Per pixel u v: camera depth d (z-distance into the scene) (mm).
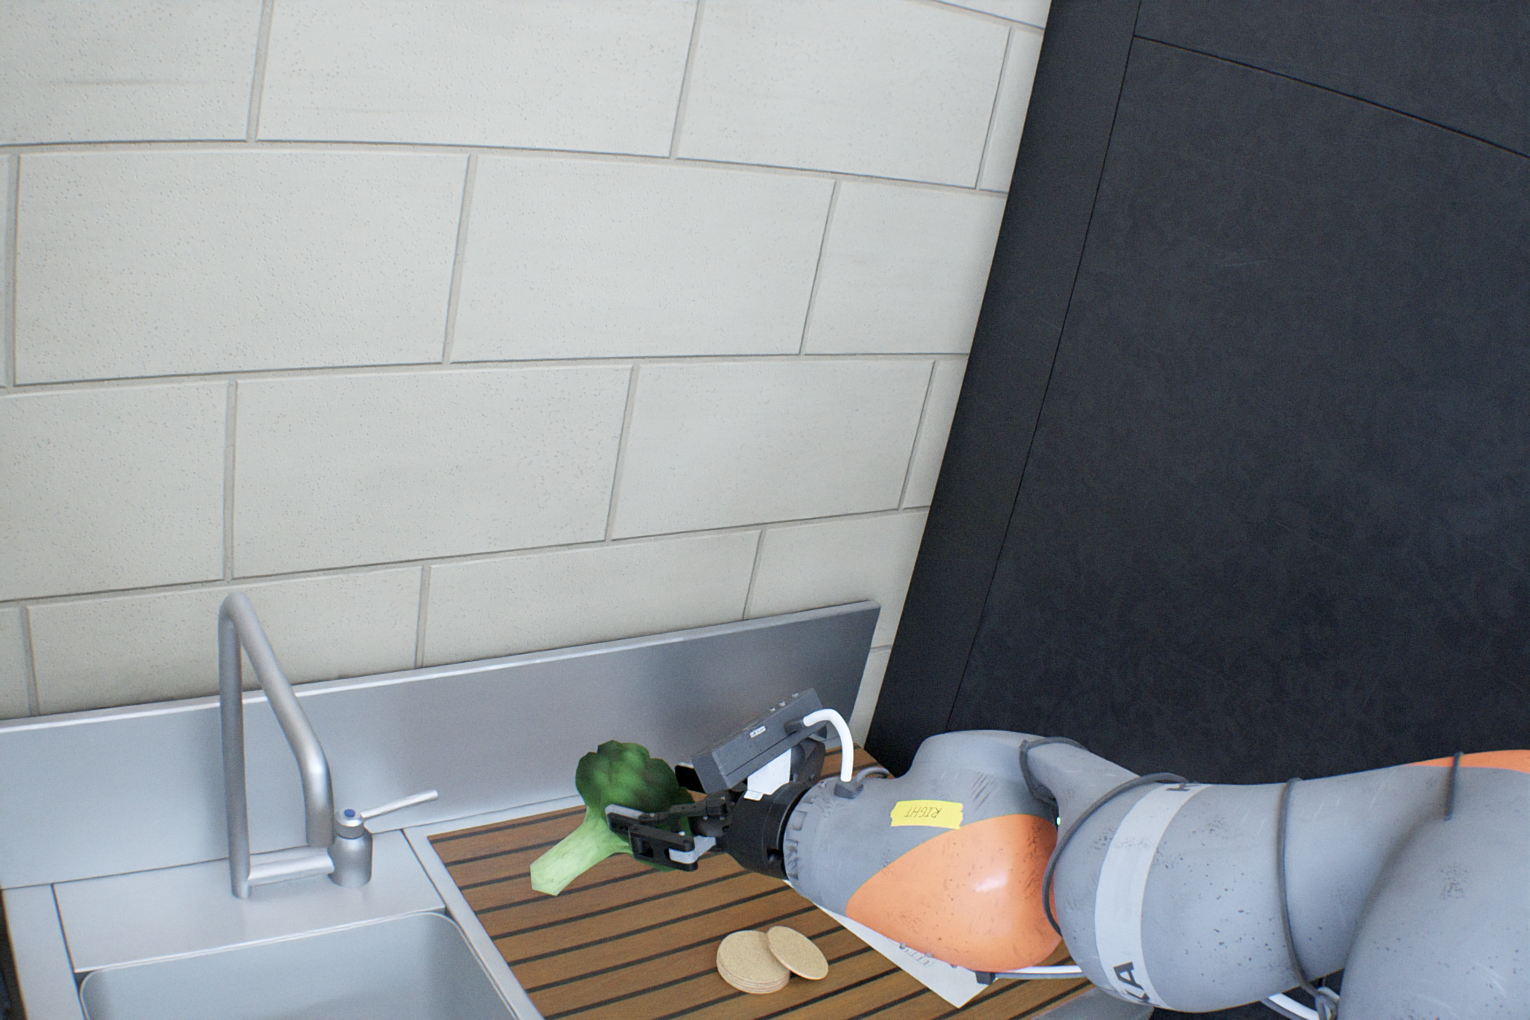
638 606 1398
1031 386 1437
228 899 1151
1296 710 1165
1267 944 596
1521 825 486
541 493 1263
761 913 1306
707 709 1498
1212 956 601
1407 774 595
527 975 1154
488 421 1193
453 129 1044
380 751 1258
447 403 1160
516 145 1084
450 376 1149
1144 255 1283
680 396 1306
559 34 1057
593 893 1287
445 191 1066
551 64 1066
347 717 1218
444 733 1295
